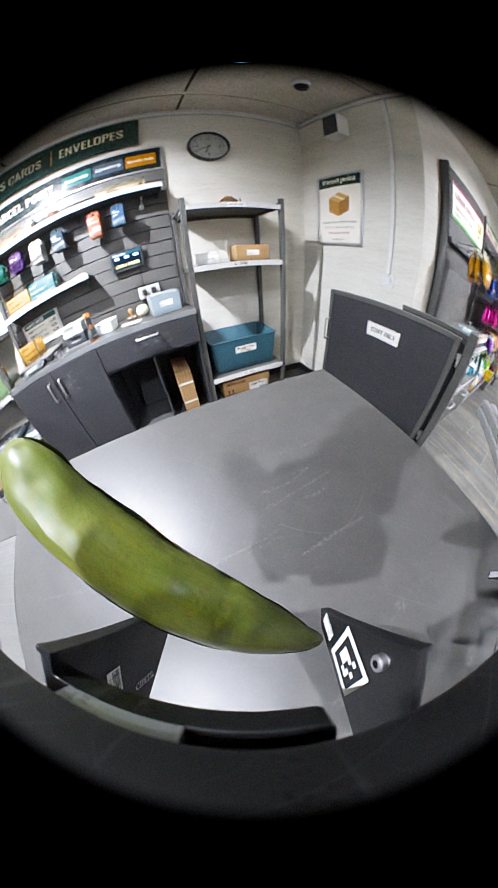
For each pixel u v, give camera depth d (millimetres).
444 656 85
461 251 565
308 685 103
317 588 170
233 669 119
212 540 209
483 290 1001
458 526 183
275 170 710
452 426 1548
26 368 780
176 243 961
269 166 672
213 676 113
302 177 788
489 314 957
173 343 1155
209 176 654
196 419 340
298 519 221
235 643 56
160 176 531
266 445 295
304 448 288
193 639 54
